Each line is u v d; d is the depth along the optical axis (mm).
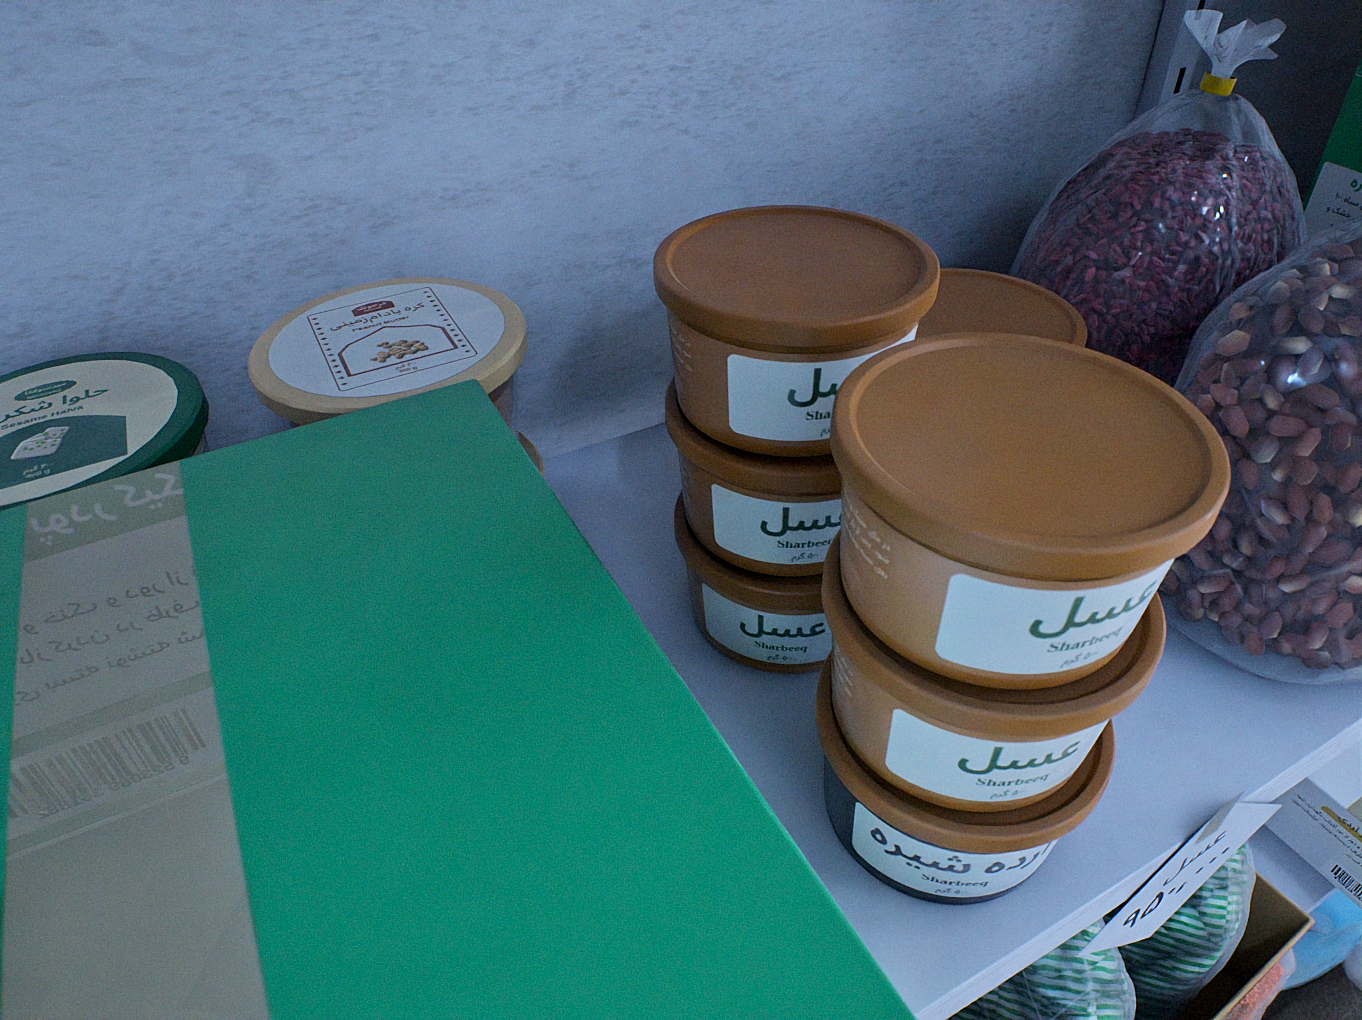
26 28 343
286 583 253
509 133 459
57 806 198
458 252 482
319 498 283
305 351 368
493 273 499
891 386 272
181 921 177
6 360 407
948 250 654
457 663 229
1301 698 405
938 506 228
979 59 570
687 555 404
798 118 533
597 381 574
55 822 195
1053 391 268
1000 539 215
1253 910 705
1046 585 225
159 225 406
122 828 193
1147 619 279
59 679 227
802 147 546
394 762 206
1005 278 465
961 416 259
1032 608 231
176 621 242
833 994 165
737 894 180
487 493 283
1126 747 388
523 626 239
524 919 177
